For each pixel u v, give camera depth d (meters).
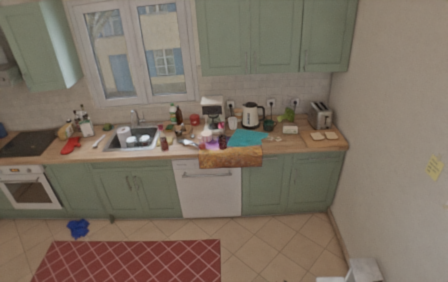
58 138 2.600
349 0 1.816
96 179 2.444
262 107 2.430
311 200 2.587
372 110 1.777
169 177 2.418
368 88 1.810
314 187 2.491
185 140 2.352
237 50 2.053
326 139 2.242
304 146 2.214
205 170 2.349
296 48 2.027
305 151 2.203
